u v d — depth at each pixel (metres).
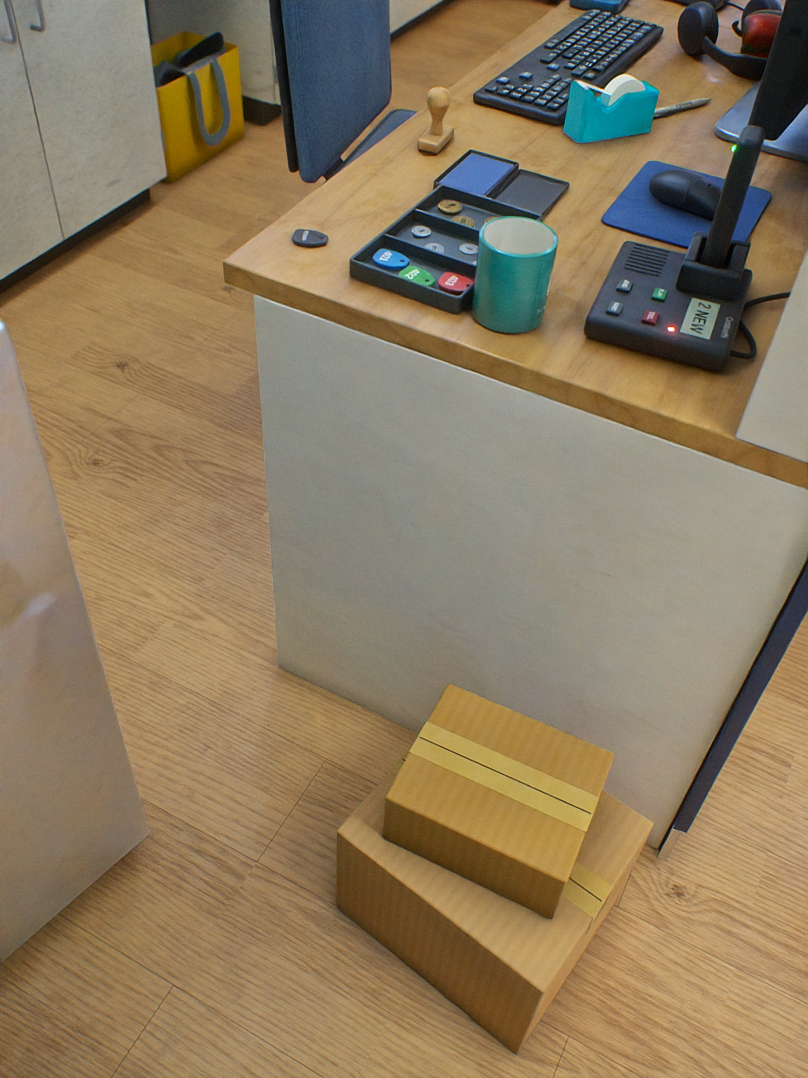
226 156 2.887
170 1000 1.257
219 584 1.743
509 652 1.307
